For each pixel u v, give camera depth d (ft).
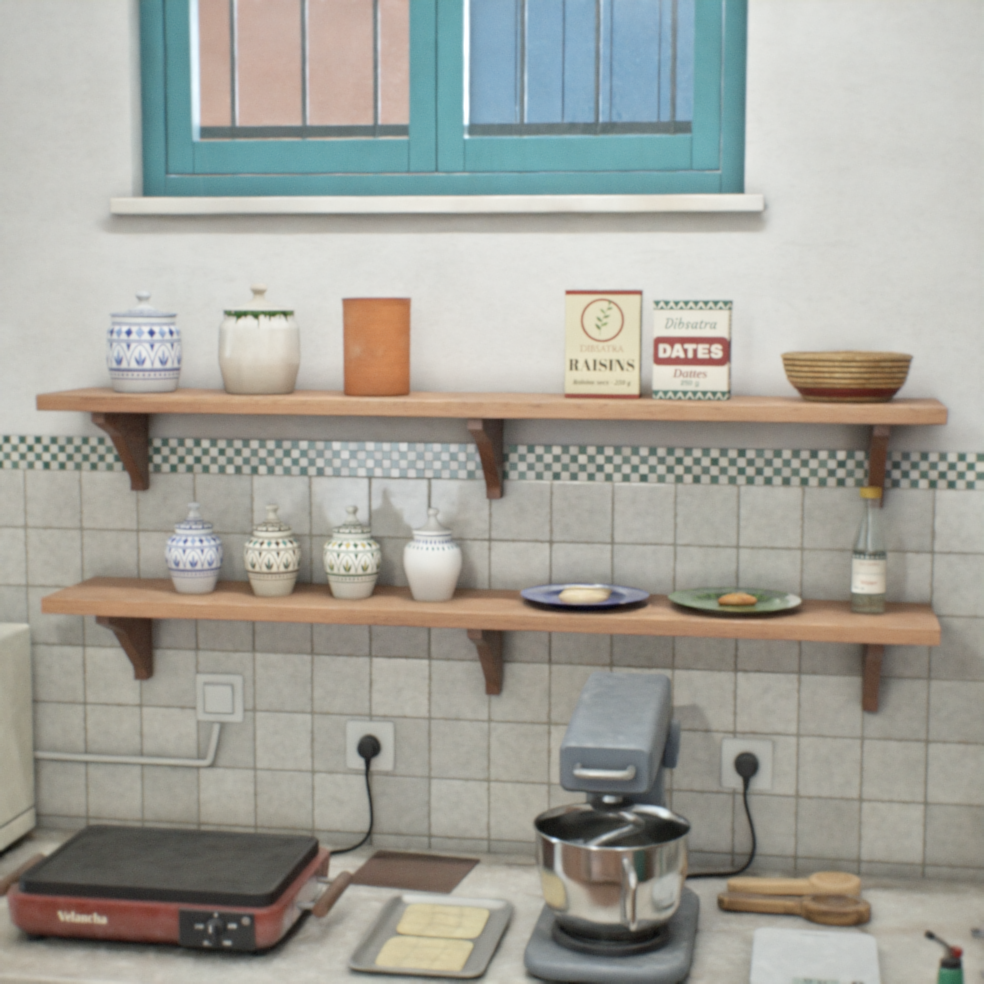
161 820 10.122
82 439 9.955
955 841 9.370
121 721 10.098
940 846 9.386
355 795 9.908
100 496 9.974
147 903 8.255
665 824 8.419
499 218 9.434
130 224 9.783
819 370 8.600
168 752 10.070
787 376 8.858
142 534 9.956
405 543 9.703
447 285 9.520
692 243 9.277
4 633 9.582
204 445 9.838
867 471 9.241
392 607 9.075
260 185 9.803
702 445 9.381
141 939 8.322
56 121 9.791
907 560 9.255
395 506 9.690
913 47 8.986
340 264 9.607
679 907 8.628
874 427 8.609
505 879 9.349
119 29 9.675
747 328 9.276
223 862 8.698
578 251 9.382
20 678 9.745
